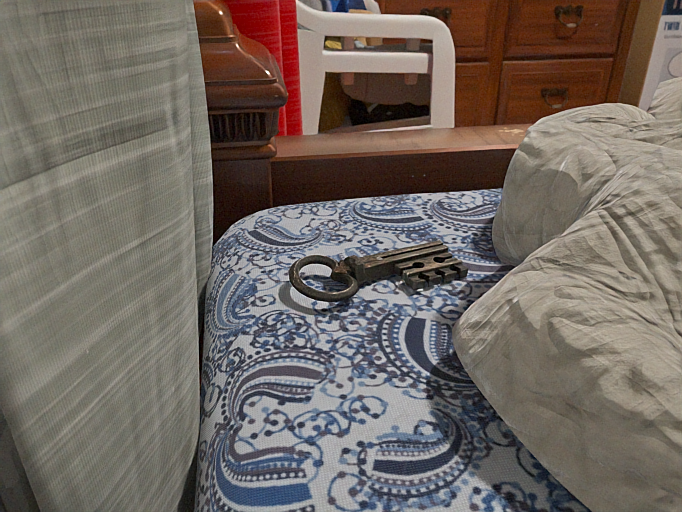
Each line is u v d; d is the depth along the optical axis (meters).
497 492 0.279
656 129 0.418
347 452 0.300
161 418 0.284
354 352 0.368
